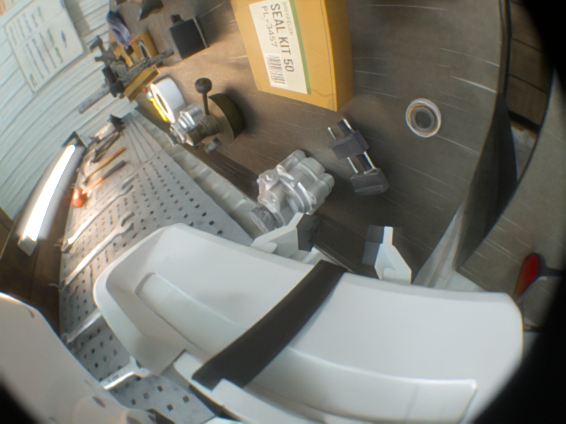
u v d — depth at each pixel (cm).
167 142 101.6
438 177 14.8
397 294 6.0
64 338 27.2
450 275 24.5
